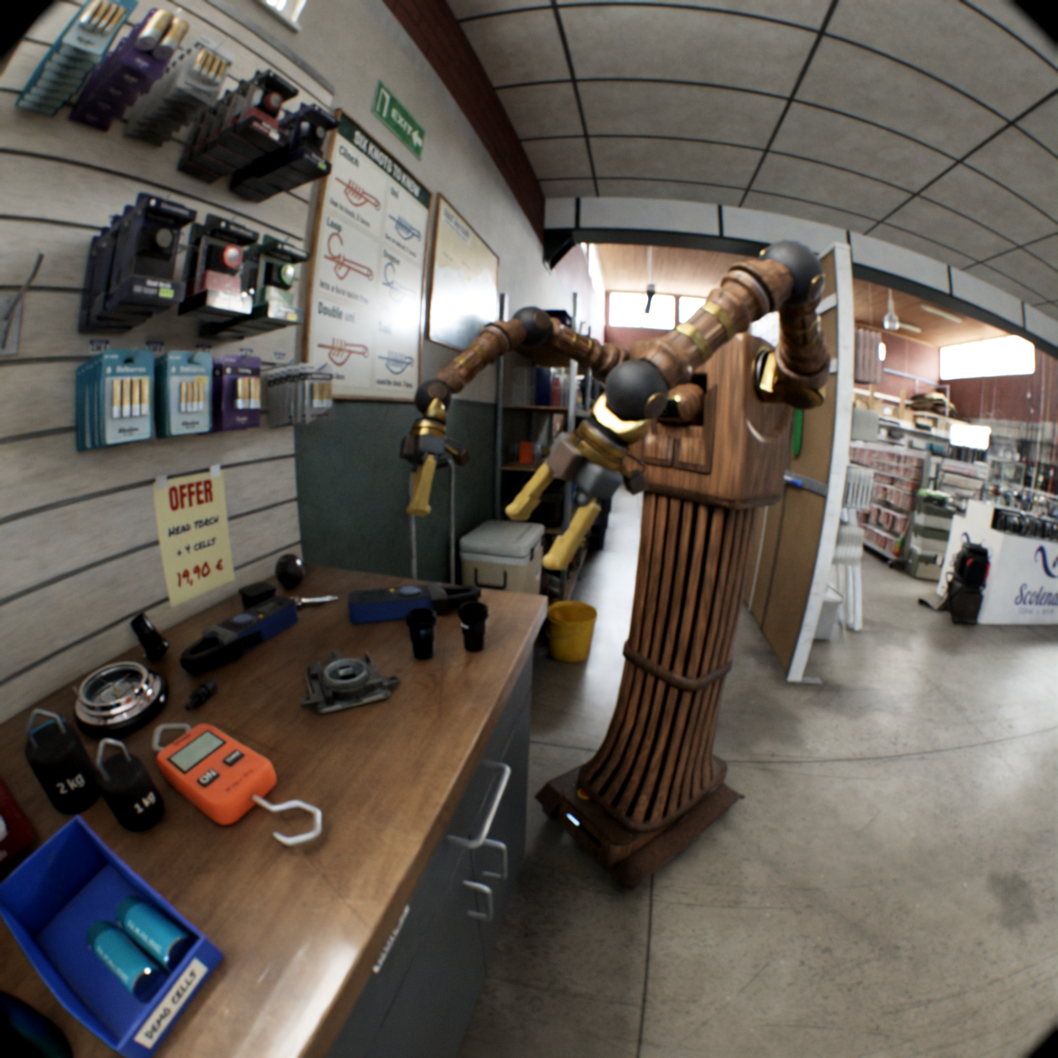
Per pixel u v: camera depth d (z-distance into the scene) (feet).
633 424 1.505
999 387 19.955
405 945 0.991
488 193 6.065
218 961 0.481
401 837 0.998
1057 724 3.555
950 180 4.160
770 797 4.236
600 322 30.806
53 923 0.285
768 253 1.446
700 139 6.309
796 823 3.762
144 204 0.883
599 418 1.580
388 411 4.361
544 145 7.306
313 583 2.741
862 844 3.203
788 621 7.133
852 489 5.865
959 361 24.976
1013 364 17.910
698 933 2.675
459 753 1.369
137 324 1.316
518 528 6.829
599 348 3.222
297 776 1.151
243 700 1.468
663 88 4.879
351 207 2.983
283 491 2.851
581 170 8.358
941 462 14.812
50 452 1.101
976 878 2.052
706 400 2.665
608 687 6.775
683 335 1.429
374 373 3.940
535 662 7.488
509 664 1.956
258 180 1.681
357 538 4.054
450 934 1.426
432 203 4.392
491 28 3.609
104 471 1.430
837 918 2.427
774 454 2.789
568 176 8.706
